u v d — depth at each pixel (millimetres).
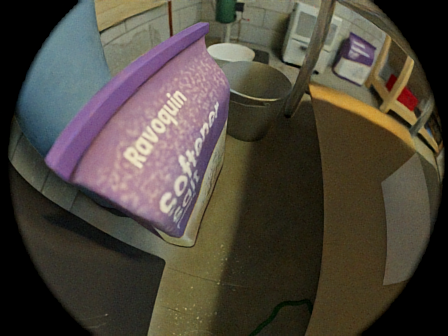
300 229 563
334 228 338
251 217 581
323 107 576
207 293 434
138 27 618
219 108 338
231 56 935
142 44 719
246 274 476
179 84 250
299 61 1156
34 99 114
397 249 249
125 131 176
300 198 629
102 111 130
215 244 523
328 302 242
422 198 208
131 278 245
